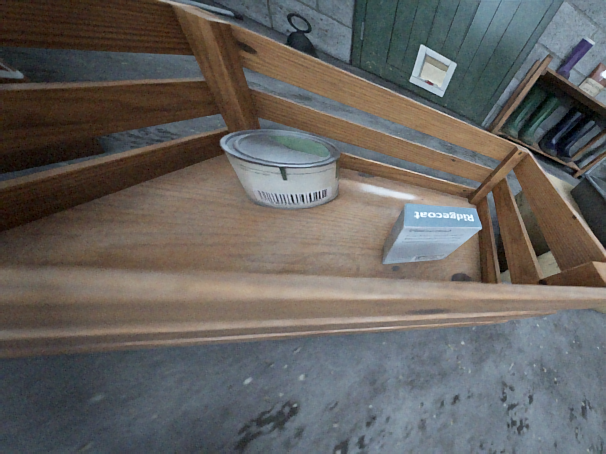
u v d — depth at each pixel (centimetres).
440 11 95.2
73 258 16.2
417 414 18.4
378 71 115.5
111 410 12.7
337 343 19.8
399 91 114.5
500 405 21.6
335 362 18.7
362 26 99.0
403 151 37.4
